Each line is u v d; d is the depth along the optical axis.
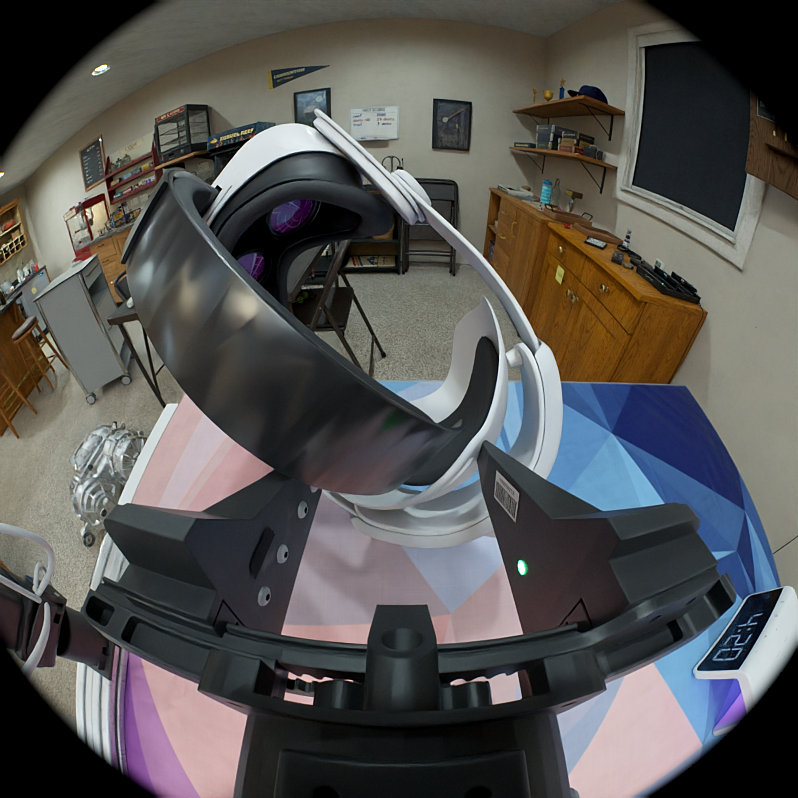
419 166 2.277
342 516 0.335
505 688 0.198
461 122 1.953
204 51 1.129
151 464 0.365
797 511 0.334
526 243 1.677
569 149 1.271
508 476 0.094
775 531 0.408
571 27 0.848
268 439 0.082
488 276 0.154
